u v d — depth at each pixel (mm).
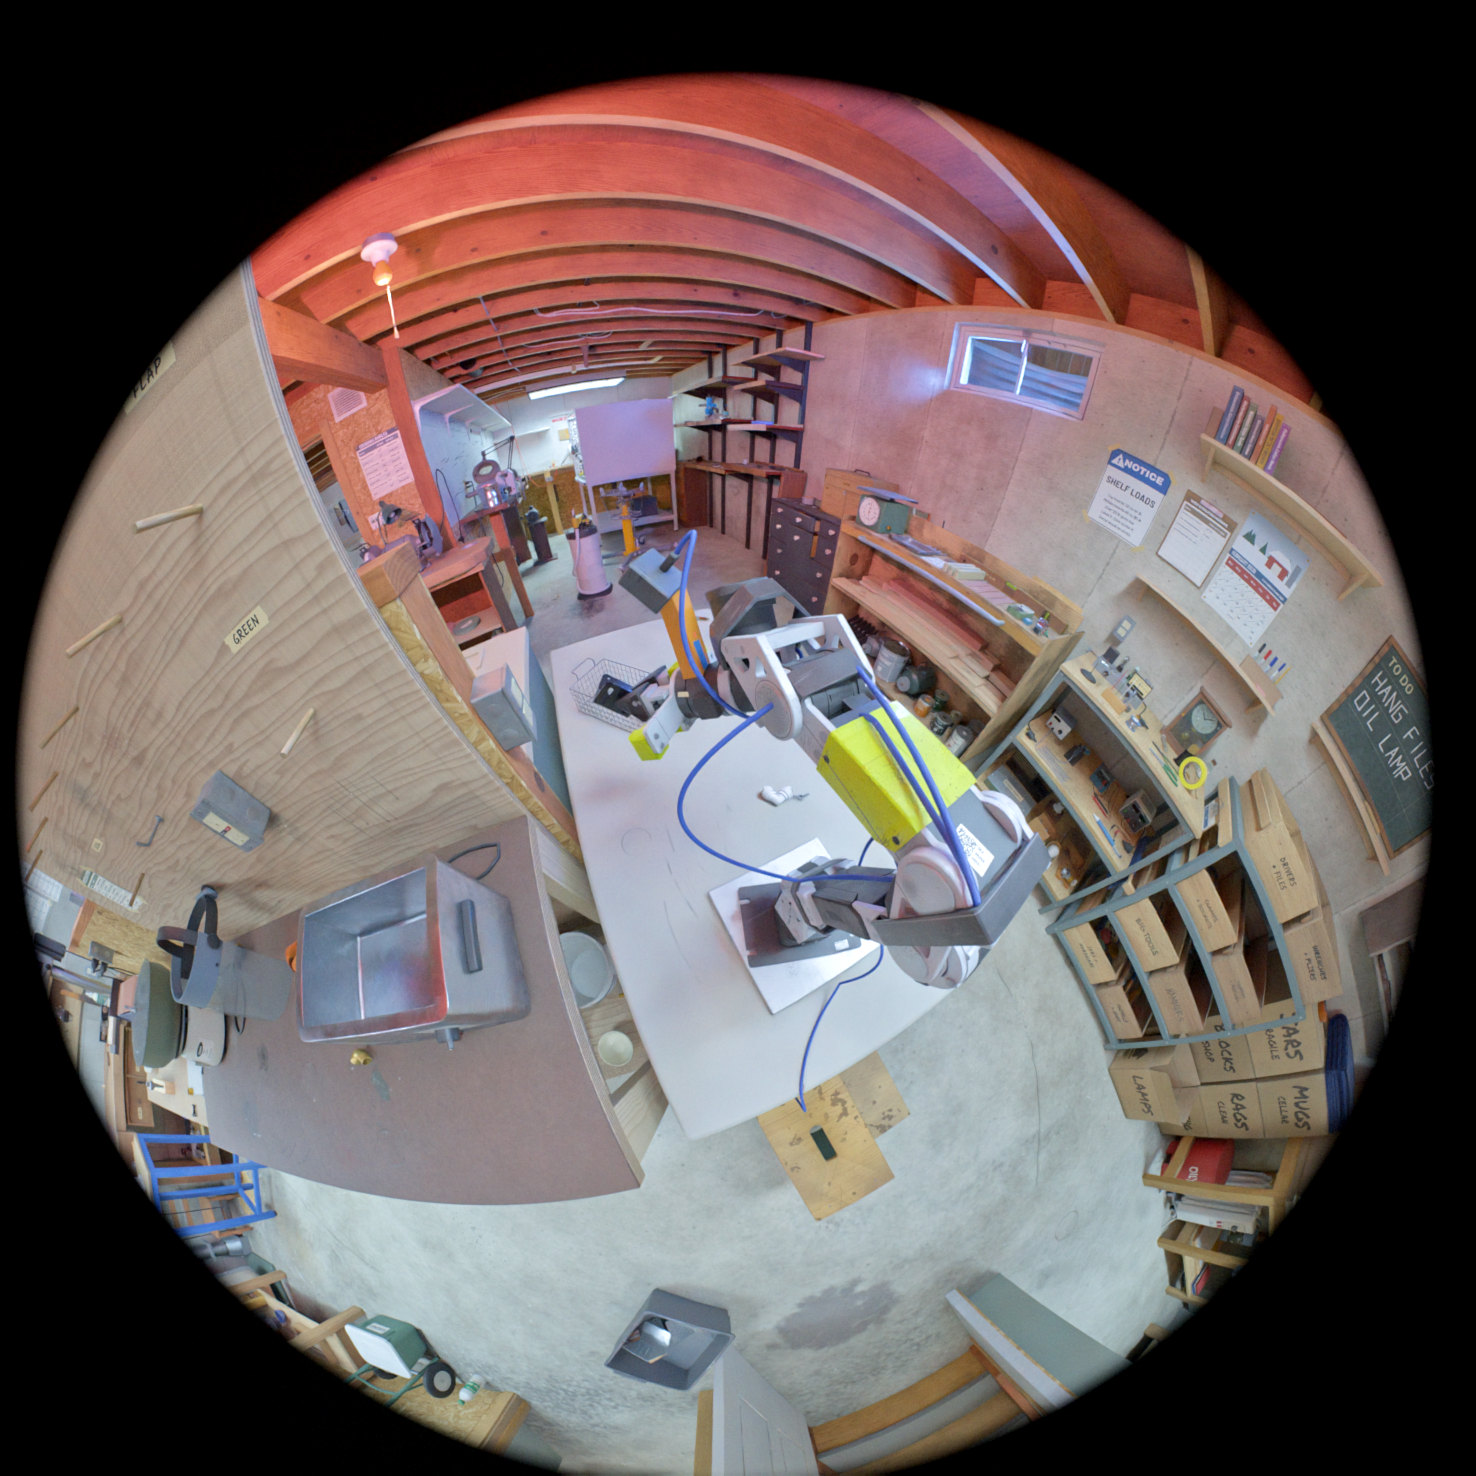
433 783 362
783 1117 517
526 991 334
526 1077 285
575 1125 258
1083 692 764
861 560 1702
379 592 187
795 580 2334
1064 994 904
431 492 1144
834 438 1635
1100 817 863
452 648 322
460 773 375
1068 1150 468
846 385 1258
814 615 2346
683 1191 628
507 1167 206
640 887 536
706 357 2170
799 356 1216
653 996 439
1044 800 1315
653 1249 468
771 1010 420
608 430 2411
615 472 2851
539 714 739
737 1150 727
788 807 624
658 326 1161
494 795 435
